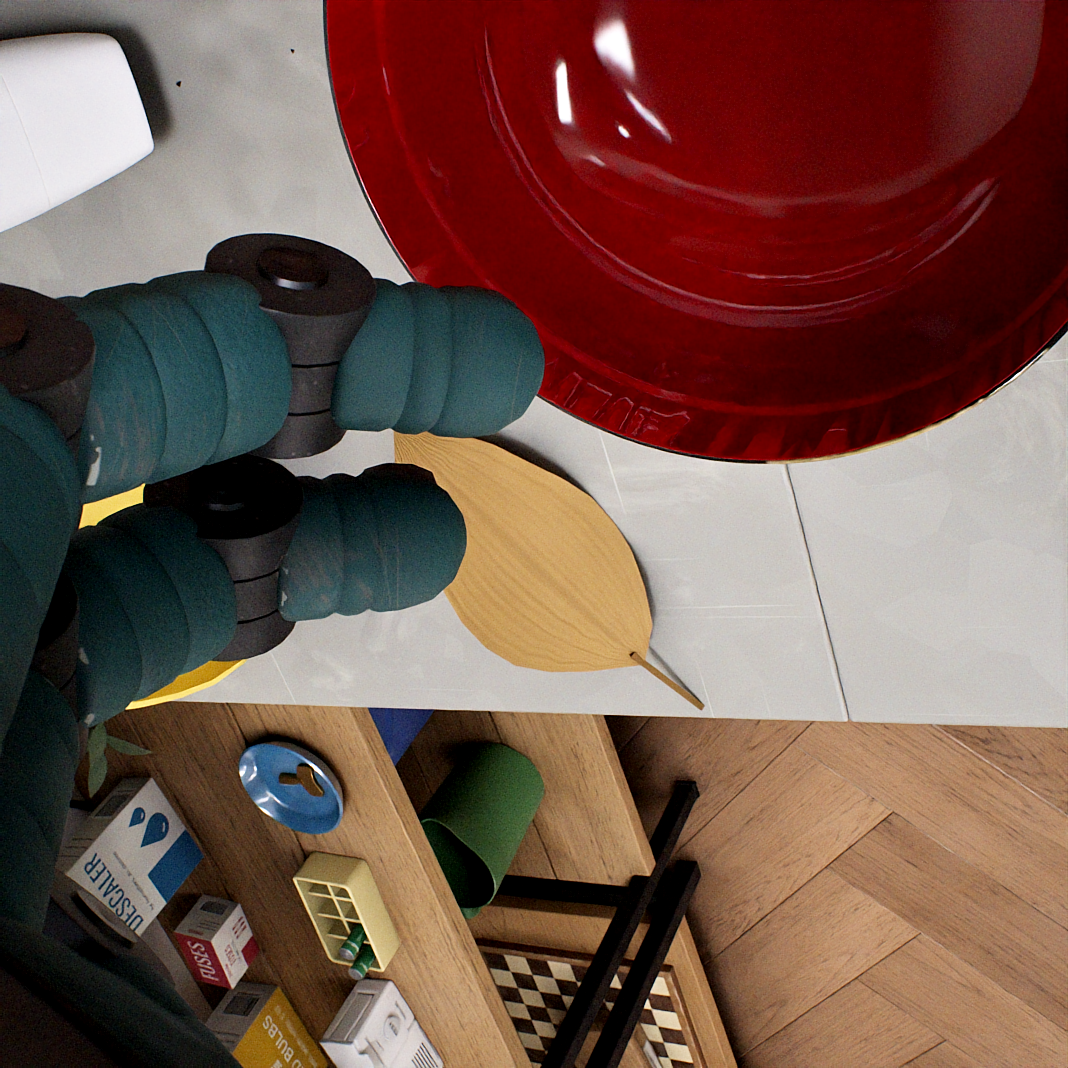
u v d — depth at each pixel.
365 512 0.106
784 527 0.304
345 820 1.174
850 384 0.215
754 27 0.224
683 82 0.233
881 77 0.219
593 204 0.241
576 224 0.239
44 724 0.085
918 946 1.668
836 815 1.602
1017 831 1.502
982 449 0.273
